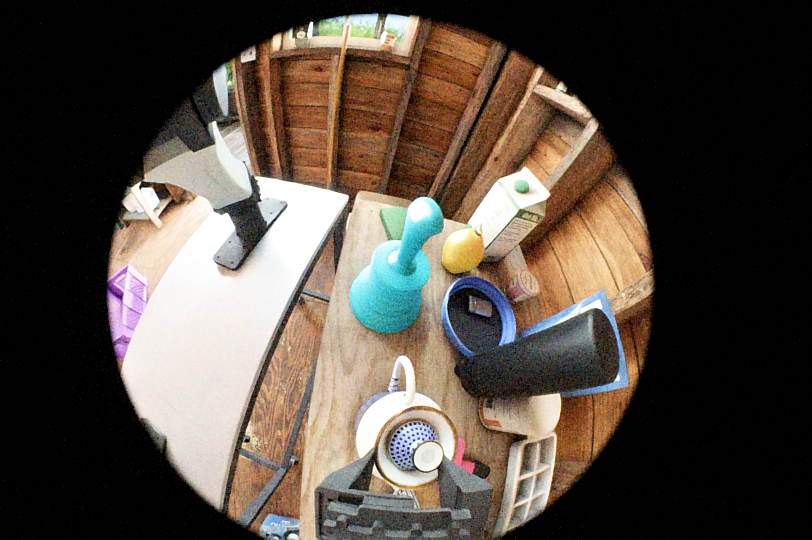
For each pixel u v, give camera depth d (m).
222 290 0.279
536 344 0.156
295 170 1.375
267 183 0.424
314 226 0.379
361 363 0.306
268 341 0.262
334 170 1.304
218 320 0.256
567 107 0.272
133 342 0.184
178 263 0.278
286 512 0.563
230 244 0.312
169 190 1.146
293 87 0.790
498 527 0.164
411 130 1.064
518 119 0.516
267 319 0.276
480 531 0.057
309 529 0.155
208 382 0.210
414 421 0.166
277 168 1.209
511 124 0.557
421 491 0.217
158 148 0.052
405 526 0.057
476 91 0.710
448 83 0.747
